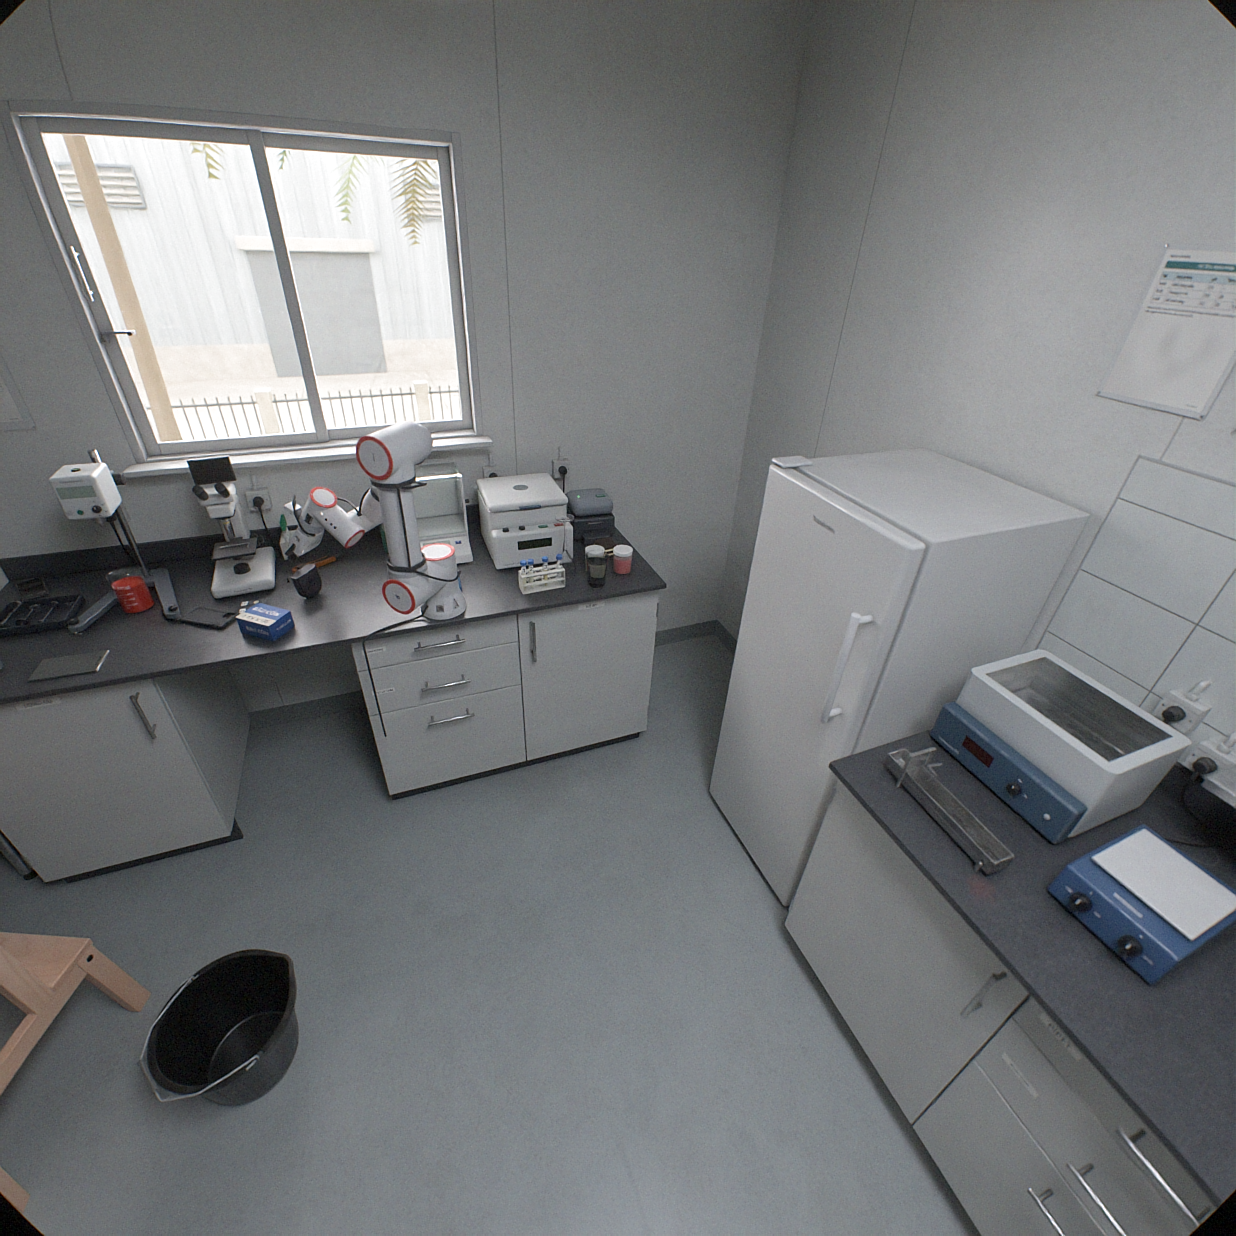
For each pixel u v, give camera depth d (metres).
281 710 2.697
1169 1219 0.905
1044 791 1.269
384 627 1.863
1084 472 1.487
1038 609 1.610
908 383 1.934
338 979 1.820
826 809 1.760
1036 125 1.451
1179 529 1.322
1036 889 1.191
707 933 1.991
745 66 2.046
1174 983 1.044
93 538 2.066
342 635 1.832
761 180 2.264
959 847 1.269
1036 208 1.484
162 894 2.023
